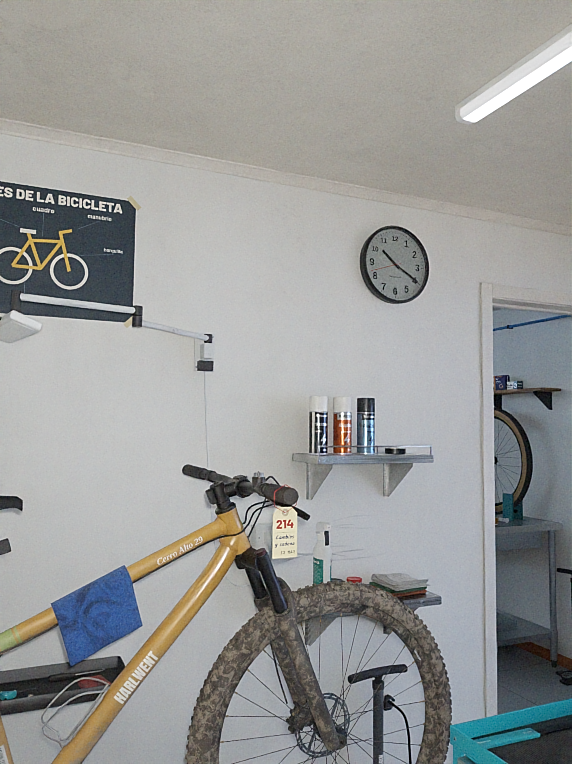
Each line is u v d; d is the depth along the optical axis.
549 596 4.008
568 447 4.014
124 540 1.977
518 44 1.487
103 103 1.783
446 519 2.477
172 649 2.016
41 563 1.876
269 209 2.249
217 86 1.686
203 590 1.442
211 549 2.088
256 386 2.188
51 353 1.923
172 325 2.081
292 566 2.201
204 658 2.056
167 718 1.997
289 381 2.240
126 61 1.575
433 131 1.928
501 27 1.424
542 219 2.725
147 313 2.050
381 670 2.214
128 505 1.988
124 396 2.004
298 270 2.281
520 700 3.476
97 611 1.340
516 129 1.909
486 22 1.407
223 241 2.171
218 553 1.475
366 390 2.365
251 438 2.168
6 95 1.745
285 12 1.381
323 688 2.220
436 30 1.438
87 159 2.002
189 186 2.134
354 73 1.617
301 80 1.652
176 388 2.073
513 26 1.420
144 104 1.785
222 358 2.144
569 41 1.412
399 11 1.374
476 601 2.511
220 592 2.091
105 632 1.345
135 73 1.628
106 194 2.020
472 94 1.704
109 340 1.996
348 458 2.089
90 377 1.965
